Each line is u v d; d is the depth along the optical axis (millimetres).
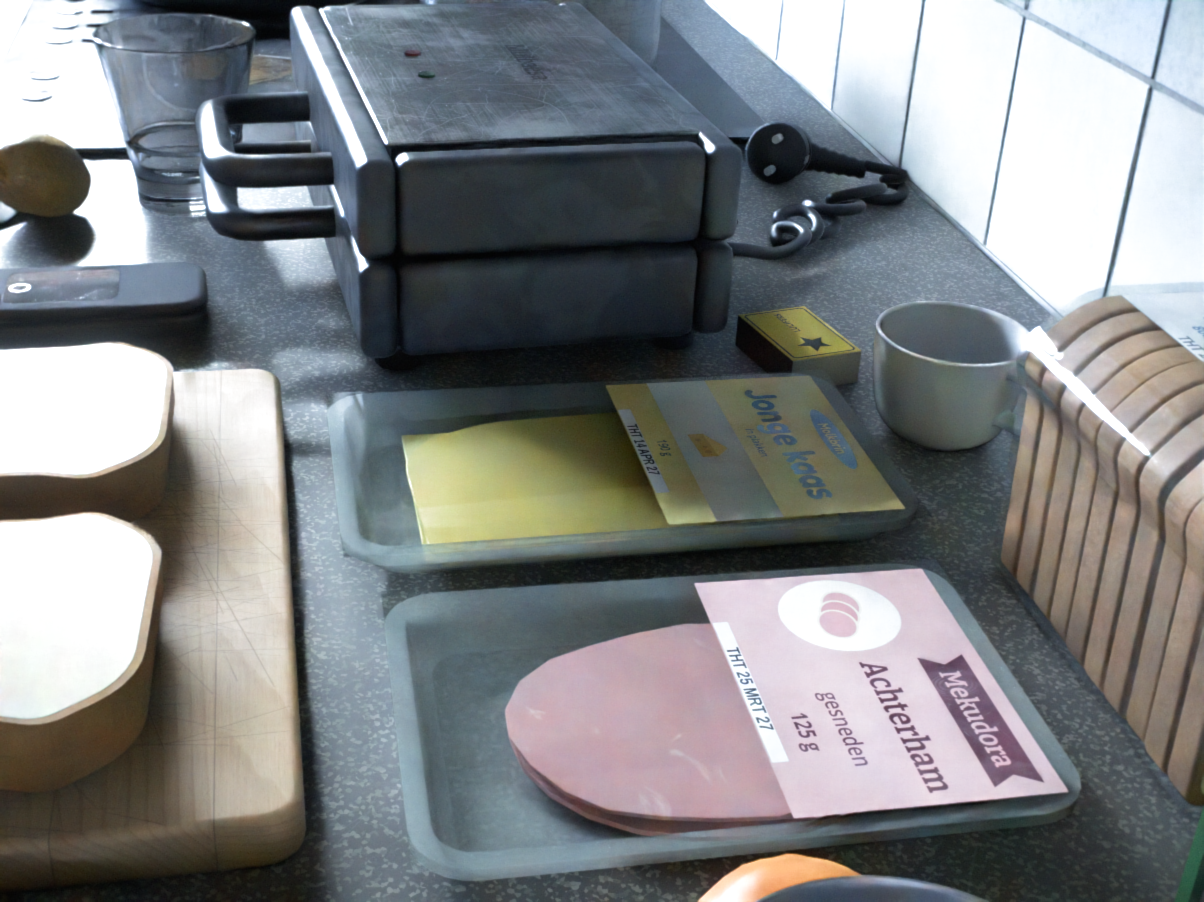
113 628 447
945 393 625
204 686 464
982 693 482
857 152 1013
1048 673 521
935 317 675
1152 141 695
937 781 445
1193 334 491
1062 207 777
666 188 675
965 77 876
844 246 862
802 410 643
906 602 525
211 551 529
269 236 723
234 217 719
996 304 800
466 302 675
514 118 691
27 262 786
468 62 769
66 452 534
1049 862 441
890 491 587
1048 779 448
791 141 922
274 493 564
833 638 504
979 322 671
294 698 462
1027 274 817
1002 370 622
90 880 413
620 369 710
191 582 512
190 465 579
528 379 697
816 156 943
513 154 653
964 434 637
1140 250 710
